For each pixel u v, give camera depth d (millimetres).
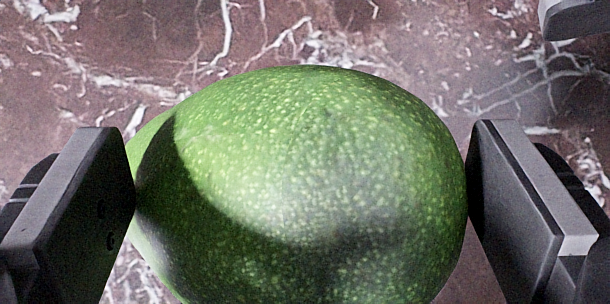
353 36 311
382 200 86
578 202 86
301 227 86
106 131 98
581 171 310
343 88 97
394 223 86
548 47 317
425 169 90
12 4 302
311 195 86
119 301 288
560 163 95
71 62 301
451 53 313
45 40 301
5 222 82
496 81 313
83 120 297
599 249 70
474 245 302
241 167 90
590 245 75
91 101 299
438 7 316
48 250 73
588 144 312
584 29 110
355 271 87
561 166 95
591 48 319
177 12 307
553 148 311
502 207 92
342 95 95
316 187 86
